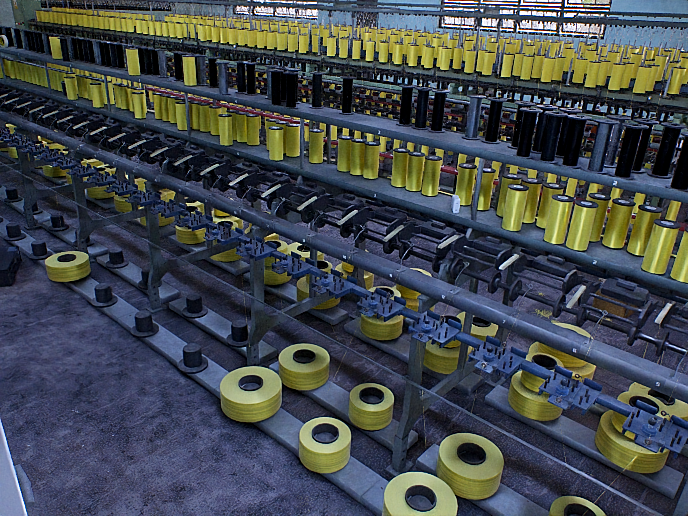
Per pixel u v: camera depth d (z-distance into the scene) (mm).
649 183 1879
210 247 3982
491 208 2510
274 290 4049
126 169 3619
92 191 5580
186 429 2761
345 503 2391
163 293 3930
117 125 4064
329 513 2340
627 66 4030
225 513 2318
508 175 2358
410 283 2267
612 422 2608
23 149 4181
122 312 3671
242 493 2416
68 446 2624
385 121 2709
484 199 2445
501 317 2021
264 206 5835
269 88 3166
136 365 3224
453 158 8088
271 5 5739
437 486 2248
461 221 2371
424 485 2249
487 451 2438
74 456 2569
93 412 2845
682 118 3753
